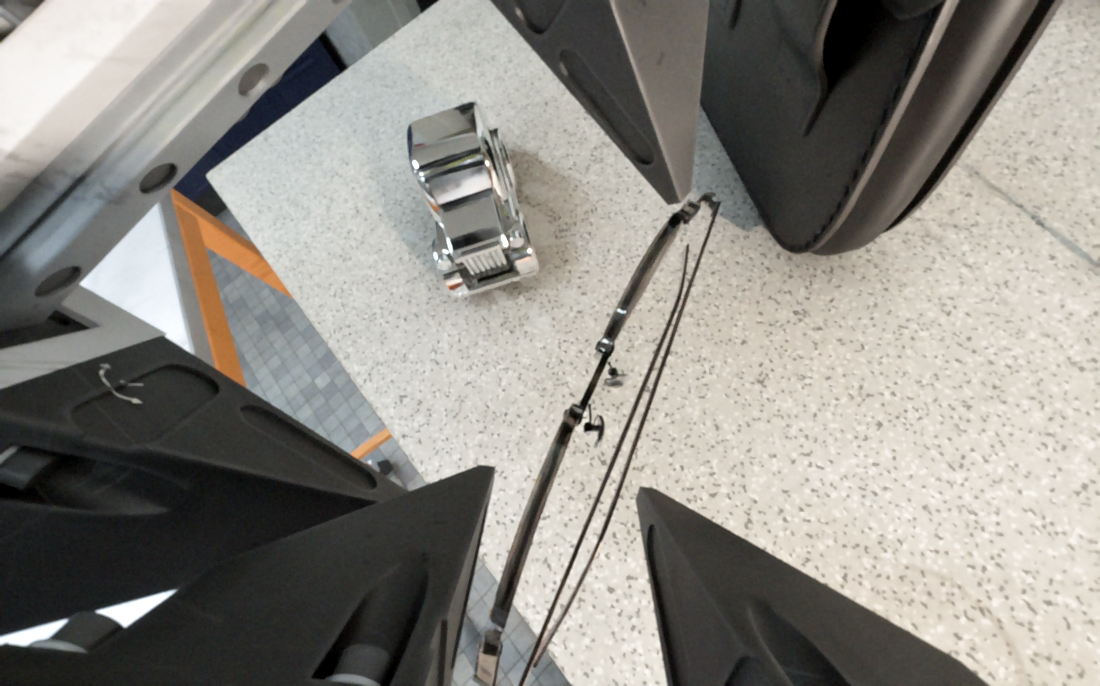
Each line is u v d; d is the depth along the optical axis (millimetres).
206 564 62
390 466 1081
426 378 232
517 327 234
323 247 293
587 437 200
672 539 73
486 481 86
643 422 93
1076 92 223
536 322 232
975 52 112
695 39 74
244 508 61
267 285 1501
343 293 271
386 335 250
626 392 206
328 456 79
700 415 194
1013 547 152
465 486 81
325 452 80
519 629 902
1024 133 219
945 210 211
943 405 176
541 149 289
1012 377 175
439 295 254
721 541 74
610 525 182
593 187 265
